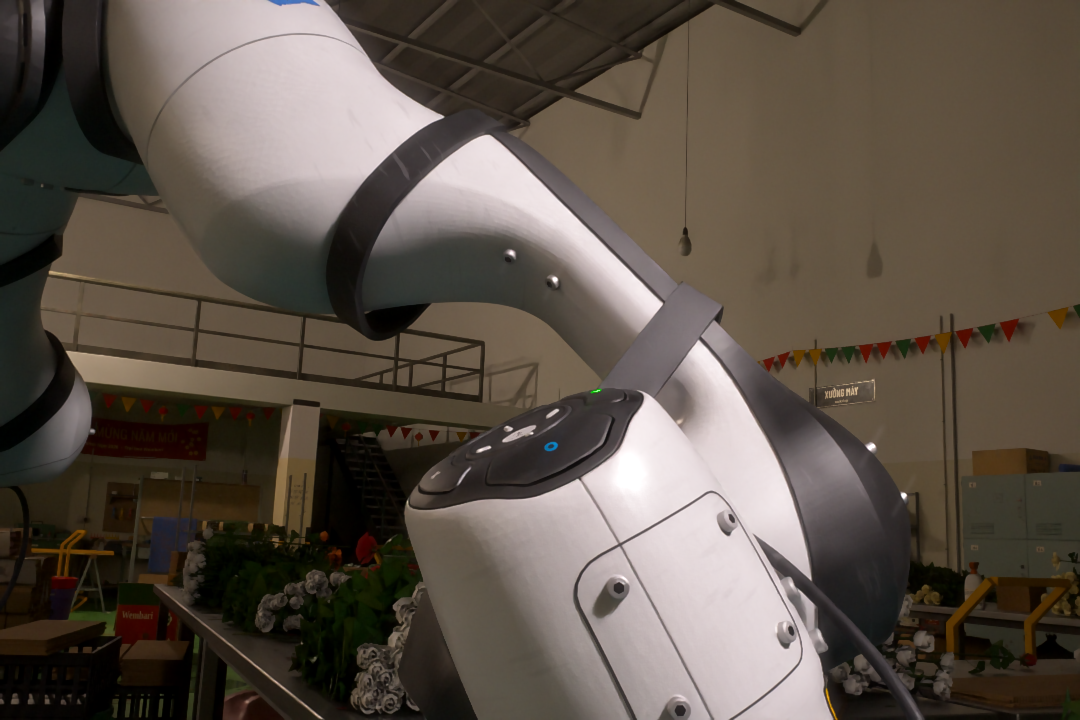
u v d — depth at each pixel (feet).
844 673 5.433
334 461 70.923
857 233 36.086
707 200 43.258
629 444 0.812
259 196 1.280
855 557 1.089
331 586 8.494
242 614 8.335
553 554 0.769
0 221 1.960
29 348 2.271
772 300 39.220
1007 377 30.478
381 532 58.999
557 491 0.784
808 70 39.186
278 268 1.338
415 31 49.436
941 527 31.710
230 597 8.848
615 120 49.931
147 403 43.435
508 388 55.327
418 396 48.254
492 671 0.798
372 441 69.779
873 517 1.095
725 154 42.660
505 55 51.045
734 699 0.763
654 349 1.229
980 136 32.346
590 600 0.761
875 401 34.449
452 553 0.809
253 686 6.792
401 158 1.291
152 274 65.928
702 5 45.082
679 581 0.773
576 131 52.849
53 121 1.571
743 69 42.393
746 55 42.348
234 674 25.061
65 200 2.046
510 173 1.340
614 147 49.700
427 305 1.548
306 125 1.294
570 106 53.675
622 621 0.758
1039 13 31.148
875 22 36.648
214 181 1.297
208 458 53.795
